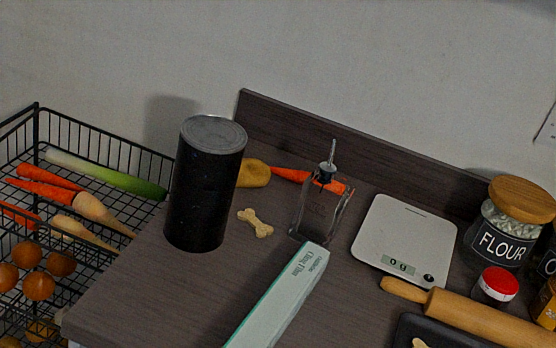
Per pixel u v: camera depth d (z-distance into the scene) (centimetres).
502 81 108.2
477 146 115.7
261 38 118.9
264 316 82.5
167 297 87.5
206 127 89.8
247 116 126.4
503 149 114.3
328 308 93.3
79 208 126.6
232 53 122.5
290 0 113.3
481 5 103.1
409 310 97.2
